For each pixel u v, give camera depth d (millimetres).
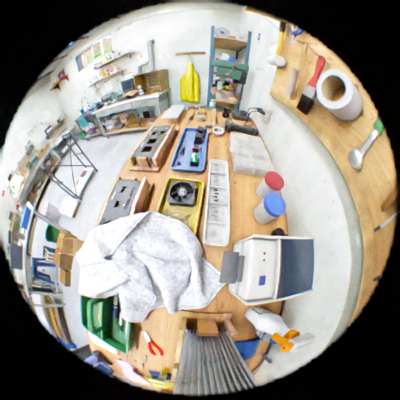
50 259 587
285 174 395
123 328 164
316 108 151
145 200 375
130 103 1416
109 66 880
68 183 1486
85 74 769
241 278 201
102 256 213
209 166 443
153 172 448
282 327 96
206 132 576
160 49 826
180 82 1474
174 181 391
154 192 404
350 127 65
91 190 1403
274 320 129
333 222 155
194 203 383
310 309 111
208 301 228
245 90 850
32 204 931
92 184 1458
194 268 245
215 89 1038
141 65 1034
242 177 442
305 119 213
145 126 1909
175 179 412
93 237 247
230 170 457
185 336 130
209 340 126
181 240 285
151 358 104
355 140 63
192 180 403
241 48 595
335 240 137
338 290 66
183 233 295
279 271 169
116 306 198
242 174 449
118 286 205
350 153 73
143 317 186
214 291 253
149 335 169
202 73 1304
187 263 259
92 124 2165
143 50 778
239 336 171
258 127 657
